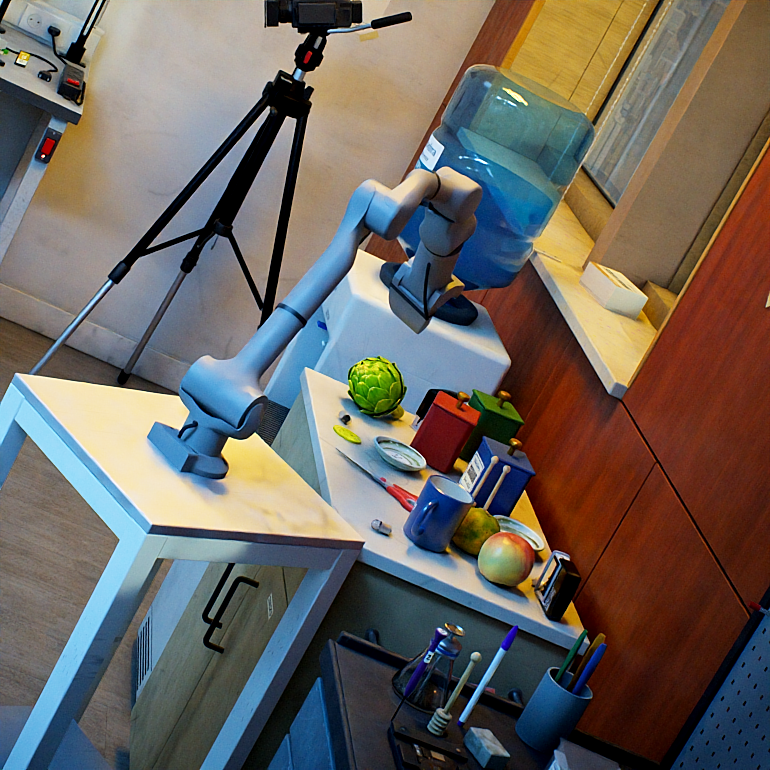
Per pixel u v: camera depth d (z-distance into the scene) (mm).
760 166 3115
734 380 2872
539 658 2892
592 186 4659
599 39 4856
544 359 3670
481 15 5225
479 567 2912
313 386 3365
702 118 3805
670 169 3832
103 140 5259
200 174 4719
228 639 3174
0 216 5220
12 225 4691
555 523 3276
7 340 5239
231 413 2664
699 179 3842
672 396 3054
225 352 5466
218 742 2837
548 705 2346
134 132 5258
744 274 2997
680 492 2881
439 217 2987
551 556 2943
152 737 3373
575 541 3165
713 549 2707
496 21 5106
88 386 2792
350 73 5249
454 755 2209
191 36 5189
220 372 2689
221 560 2587
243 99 5251
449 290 3127
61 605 4029
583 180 4678
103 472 2547
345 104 5274
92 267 5364
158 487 2581
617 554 2994
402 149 5322
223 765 2822
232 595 3145
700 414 2931
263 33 5200
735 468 2749
